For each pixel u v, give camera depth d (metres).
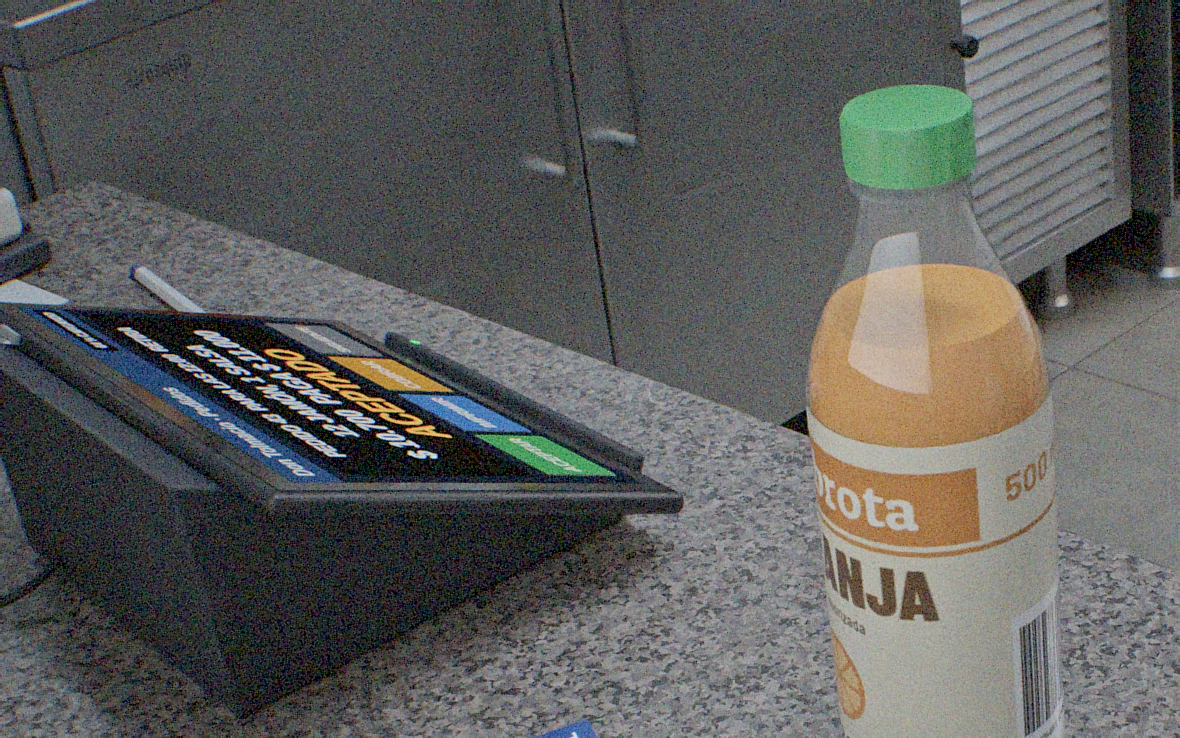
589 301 2.156
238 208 1.791
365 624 0.734
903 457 0.547
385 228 1.924
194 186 1.749
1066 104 2.722
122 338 0.794
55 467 0.745
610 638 0.741
